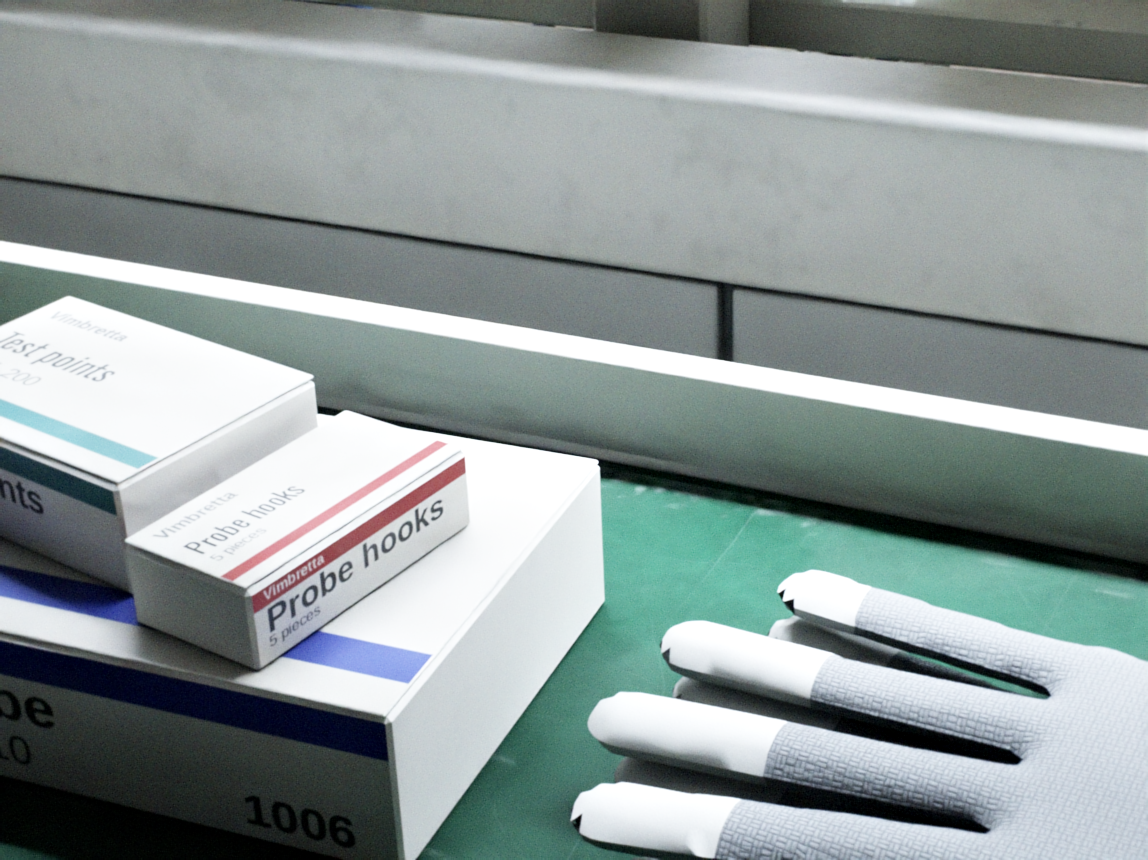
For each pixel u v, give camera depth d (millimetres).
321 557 422
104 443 445
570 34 655
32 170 724
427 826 426
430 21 673
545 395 572
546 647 474
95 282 627
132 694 425
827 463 542
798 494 551
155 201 707
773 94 595
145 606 428
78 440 447
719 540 531
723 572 518
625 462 571
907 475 534
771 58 625
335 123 658
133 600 441
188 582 416
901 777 406
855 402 532
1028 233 573
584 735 459
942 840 386
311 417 473
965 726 423
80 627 433
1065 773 403
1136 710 420
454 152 644
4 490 457
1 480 456
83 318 504
